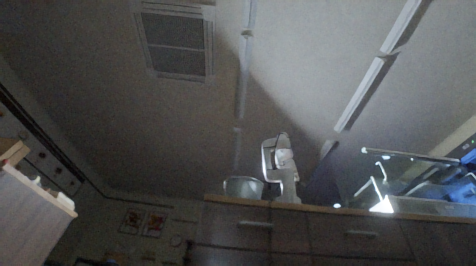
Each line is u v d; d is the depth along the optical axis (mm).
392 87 2350
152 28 2012
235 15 1911
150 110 2936
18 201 825
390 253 703
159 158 3868
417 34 1879
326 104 2626
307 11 1834
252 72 2364
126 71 2461
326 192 4400
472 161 3226
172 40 2097
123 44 2196
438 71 2138
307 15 1860
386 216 805
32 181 934
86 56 2330
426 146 3074
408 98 2443
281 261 654
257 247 679
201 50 2156
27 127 2841
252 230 720
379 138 3020
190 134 3272
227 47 2159
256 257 656
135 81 2567
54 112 3114
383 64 2058
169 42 2115
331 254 685
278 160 1280
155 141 3479
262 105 2722
